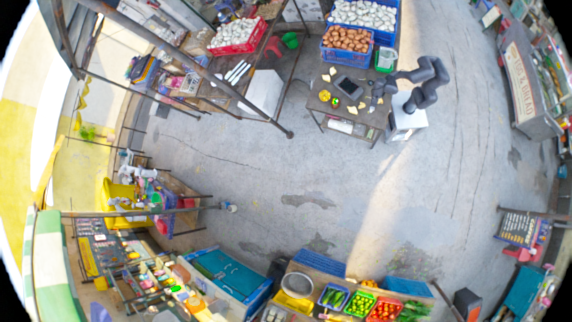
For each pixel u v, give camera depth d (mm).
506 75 963
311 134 2111
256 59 1451
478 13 1057
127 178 2098
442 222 1392
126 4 1396
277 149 2248
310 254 1828
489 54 1109
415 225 1525
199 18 2256
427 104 875
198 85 1716
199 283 1495
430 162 1551
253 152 2373
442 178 1469
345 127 1275
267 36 1456
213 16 2606
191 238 2651
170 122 3300
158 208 1439
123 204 2195
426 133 1600
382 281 1546
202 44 1554
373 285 1487
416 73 715
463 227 1254
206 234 2524
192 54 1703
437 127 1547
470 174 1307
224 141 2592
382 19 974
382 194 1726
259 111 1429
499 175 1079
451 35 1435
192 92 1740
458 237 1261
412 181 1613
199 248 2558
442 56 1526
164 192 1927
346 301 1315
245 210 2306
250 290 1635
